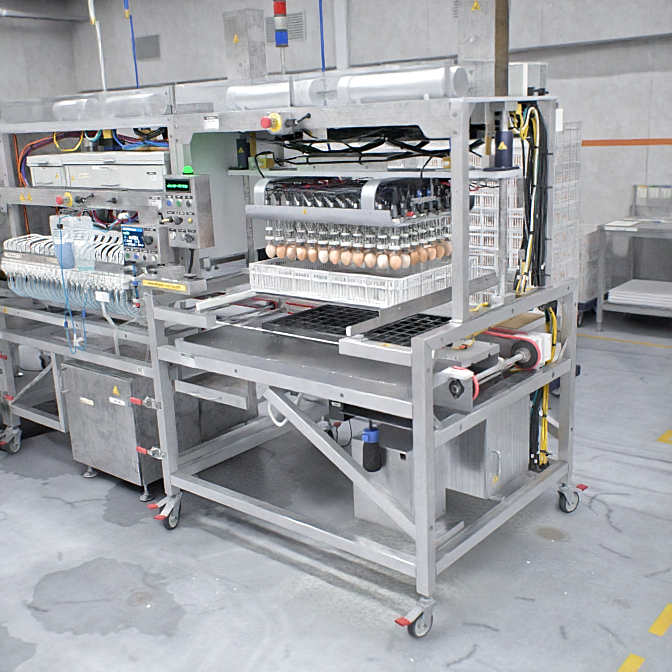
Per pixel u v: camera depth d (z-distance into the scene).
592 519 3.746
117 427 4.077
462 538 3.084
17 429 4.812
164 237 3.652
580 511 3.825
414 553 3.522
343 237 3.355
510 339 3.418
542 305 3.352
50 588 3.382
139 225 3.704
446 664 2.805
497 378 3.372
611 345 6.464
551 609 3.086
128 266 4.150
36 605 3.266
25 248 4.770
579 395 5.370
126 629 3.082
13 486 4.375
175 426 3.832
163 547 3.668
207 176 3.507
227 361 3.330
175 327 4.002
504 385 3.223
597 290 7.163
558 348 5.059
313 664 2.835
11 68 10.775
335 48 8.543
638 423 4.853
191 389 3.519
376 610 3.128
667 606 3.074
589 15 6.817
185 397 4.200
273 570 3.439
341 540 3.131
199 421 4.295
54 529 3.881
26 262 4.427
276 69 9.122
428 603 2.929
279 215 3.365
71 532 3.845
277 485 4.240
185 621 3.114
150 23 10.278
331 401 3.123
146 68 10.515
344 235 3.354
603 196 7.380
